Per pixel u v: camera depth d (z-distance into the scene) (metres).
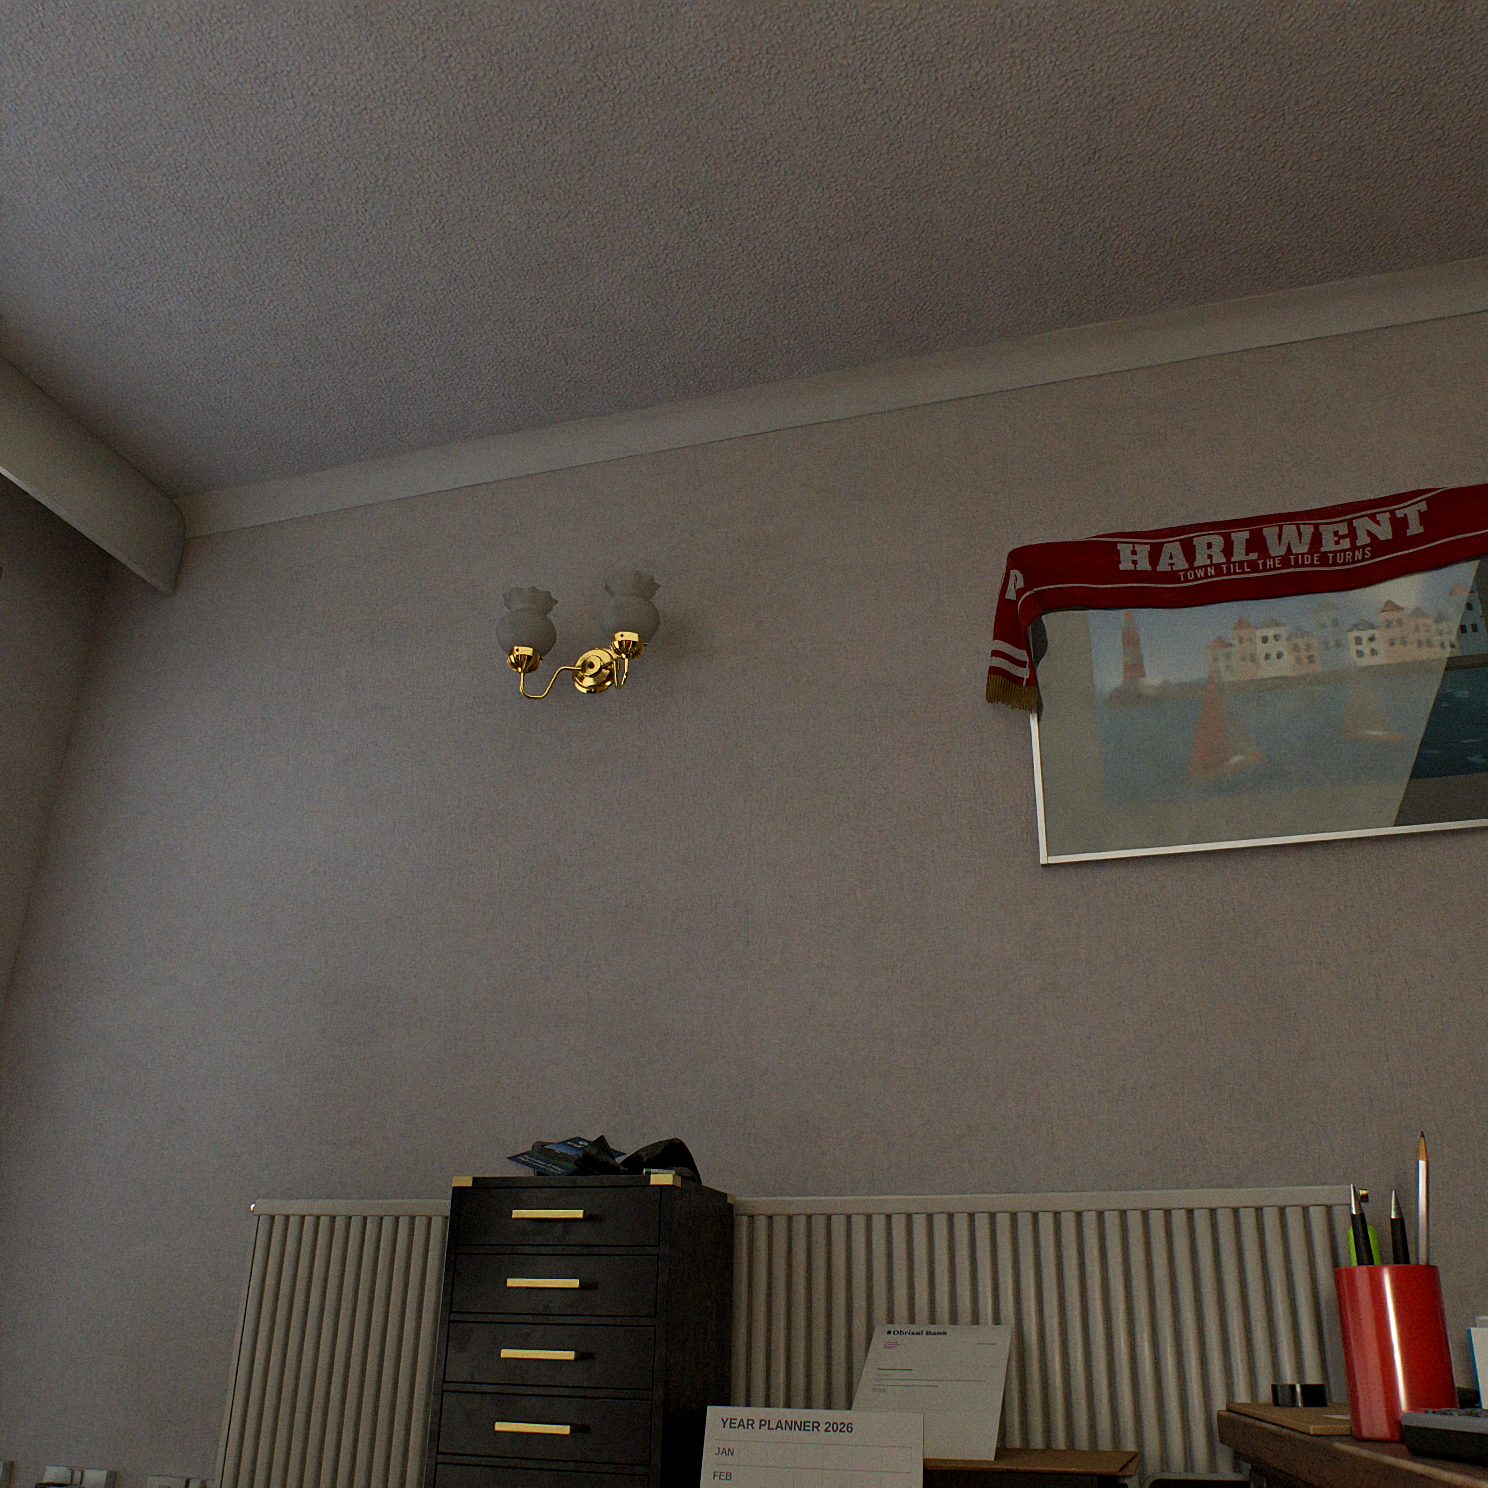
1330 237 2.505
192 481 3.307
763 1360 2.121
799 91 2.245
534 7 2.108
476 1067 2.576
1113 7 2.083
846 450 2.893
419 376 2.936
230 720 3.120
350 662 3.078
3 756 3.064
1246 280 2.615
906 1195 2.158
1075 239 2.533
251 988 2.804
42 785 3.167
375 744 2.961
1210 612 2.475
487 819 2.794
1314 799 2.284
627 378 2.931
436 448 3.164
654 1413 1.844
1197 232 2.507
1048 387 2.801
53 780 3.202
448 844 2.798
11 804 3.072
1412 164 2.341
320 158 2.389
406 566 3.143
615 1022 2.526
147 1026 2.847
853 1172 2.284
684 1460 1.895
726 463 2.977
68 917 3.034
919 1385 1.927
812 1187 2.295
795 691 2.694
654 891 2.611
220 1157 2.666
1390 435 2.524
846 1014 2.399
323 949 2.789
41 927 3.047
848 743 2.612
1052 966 2.322
